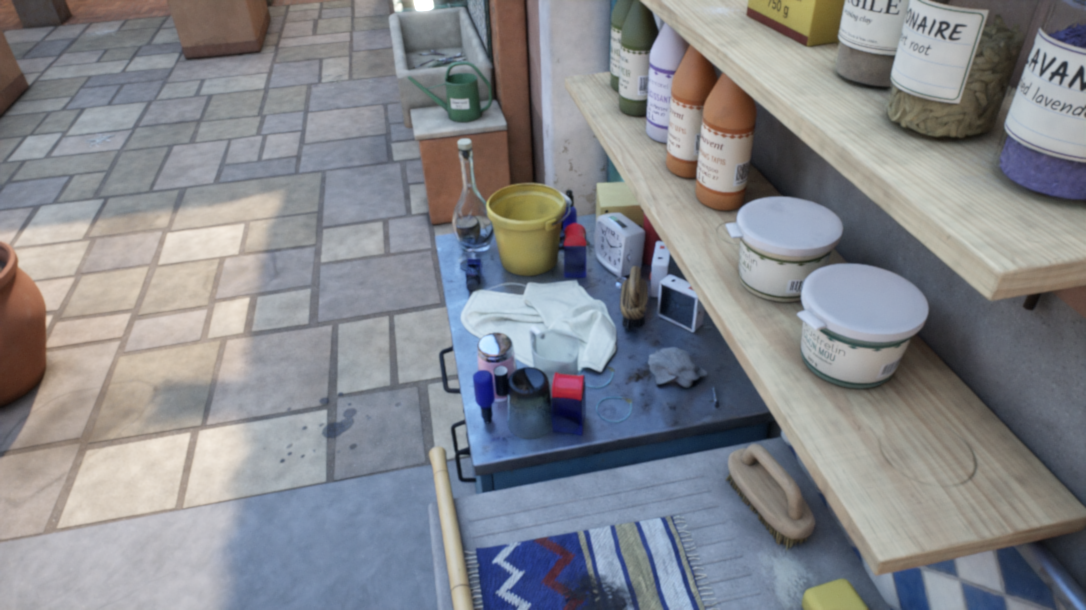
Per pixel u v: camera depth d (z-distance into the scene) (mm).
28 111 4740
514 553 1070
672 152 1172
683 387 1313
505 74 3204
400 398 2515
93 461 2337
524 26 3099
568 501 1146
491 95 3196
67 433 2438
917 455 714
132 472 2295
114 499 2213
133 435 2422
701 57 1080
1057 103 472
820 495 1135
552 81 2840
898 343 745
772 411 793
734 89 998
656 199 1131
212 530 2110
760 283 907
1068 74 461
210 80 5084
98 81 5145
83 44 5841
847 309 760
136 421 2471
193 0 5227
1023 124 497
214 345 2779
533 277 1601
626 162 1234
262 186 3798
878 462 709
